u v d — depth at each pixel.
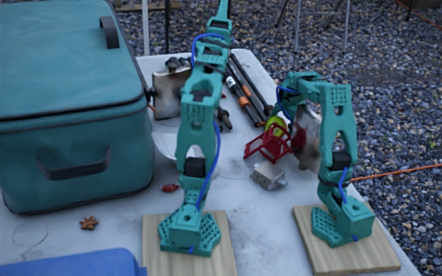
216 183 0.936
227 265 0.754
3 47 0.875
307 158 0.954
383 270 0.780
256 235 0.831
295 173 0.977
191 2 3.792
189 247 0.741
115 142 0.794
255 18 3.622
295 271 0.772
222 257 0.767
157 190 0.908
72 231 0.811
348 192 0.941
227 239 0.799
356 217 0.765
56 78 0.798
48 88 0.765
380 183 2.108
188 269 0.743
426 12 3.968
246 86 1.219
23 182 0.775
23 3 1.063
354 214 0.767
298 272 0.771
